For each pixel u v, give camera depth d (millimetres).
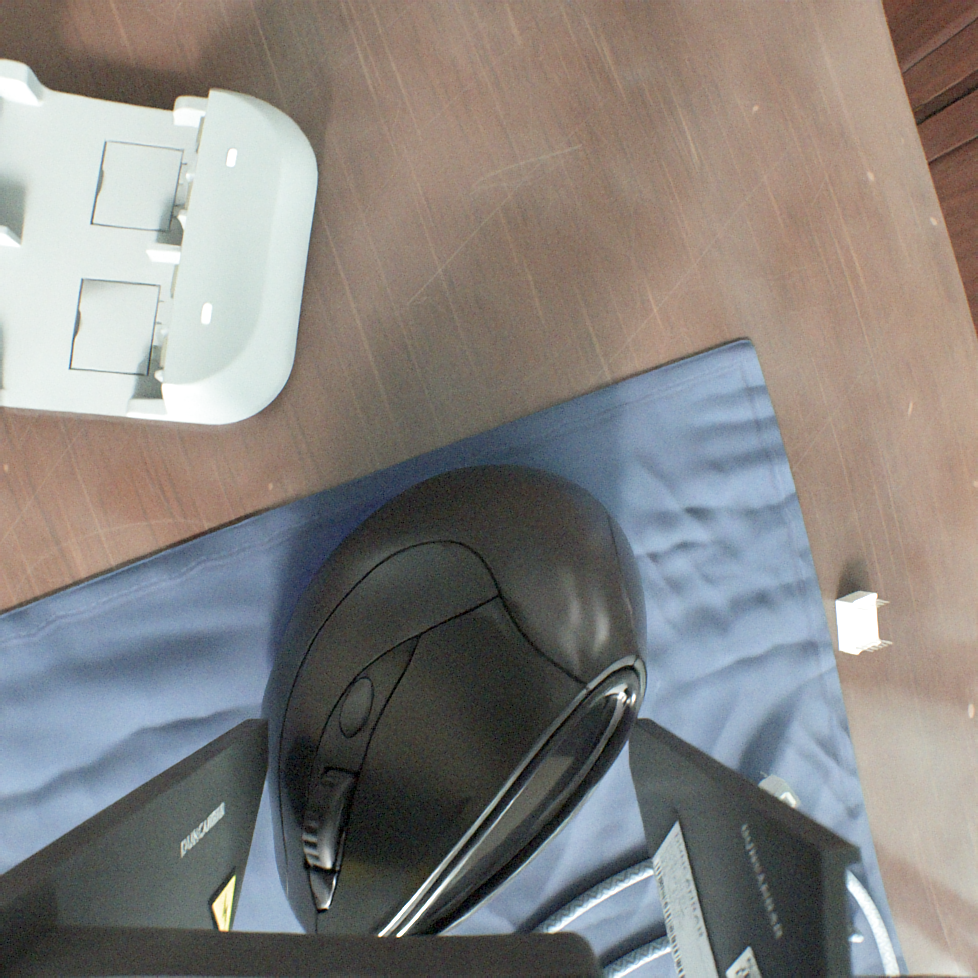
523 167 173
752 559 194
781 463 197
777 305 198
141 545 146
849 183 209
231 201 124
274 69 153
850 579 208
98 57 141
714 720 191
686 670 187
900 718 217
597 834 180
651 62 185
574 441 176
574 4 178
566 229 177
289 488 156
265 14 152
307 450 157
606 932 181
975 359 228
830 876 55
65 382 133
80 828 60
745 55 196
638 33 184
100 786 142
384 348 163
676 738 108
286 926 154
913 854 221
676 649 186
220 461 151
